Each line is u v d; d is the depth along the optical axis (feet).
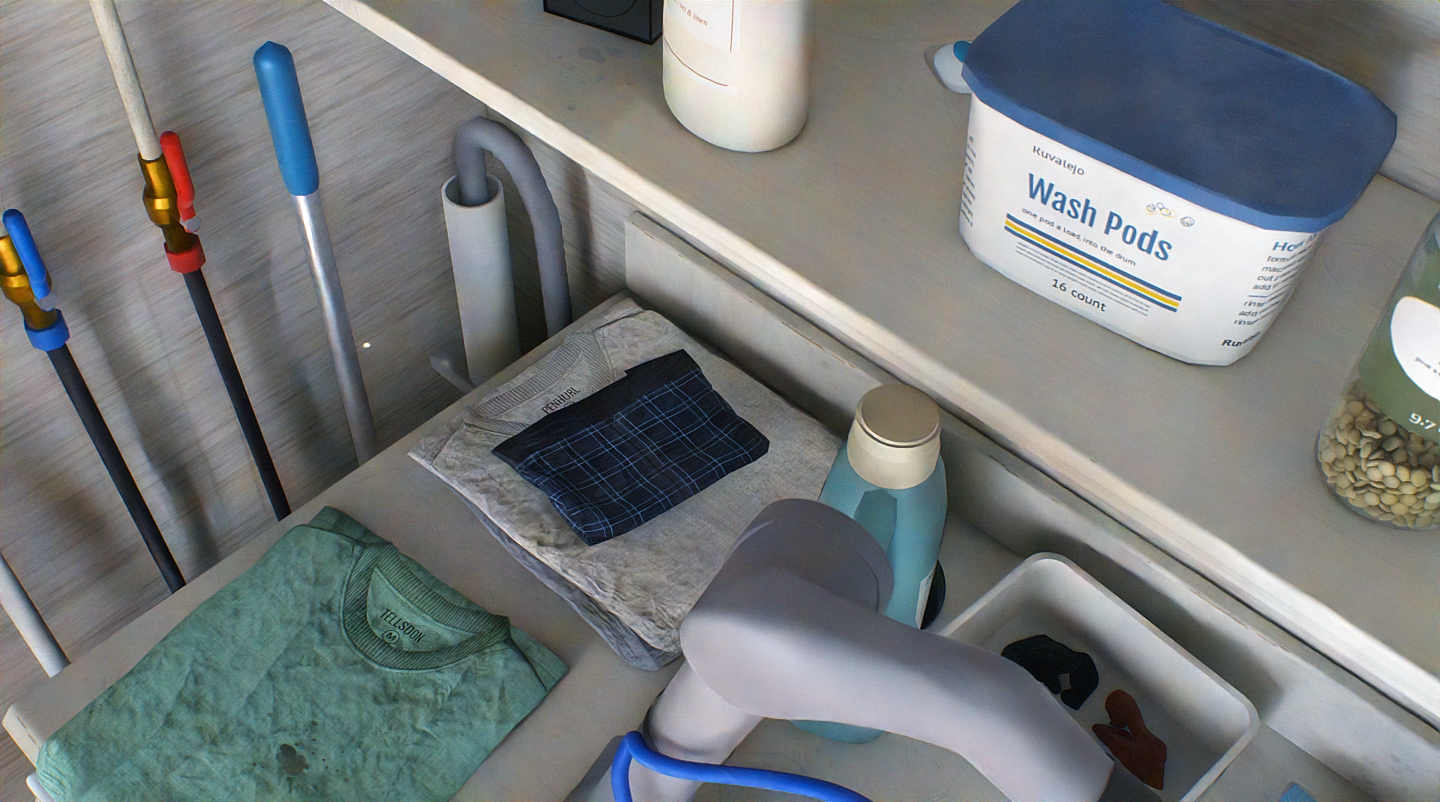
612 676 3.483
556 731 3.372
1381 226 2.375
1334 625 1.825
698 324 4.269
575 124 2.497
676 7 2.341
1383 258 2.317
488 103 2.618
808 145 2.476
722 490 3.749
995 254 2.232
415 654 3.468
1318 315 2.215
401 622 3.540
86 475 4.109
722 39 2.287
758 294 4.023
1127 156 1.921
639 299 4.421
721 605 1.757
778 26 2.264
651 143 2.466
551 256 4.333
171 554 4.406
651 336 4.131
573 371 4.061
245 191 3.993
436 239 4.739
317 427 4.797
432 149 4.486
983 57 2.074
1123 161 1.929
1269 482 1.972
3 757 4.475
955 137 2.506
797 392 4.092
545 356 4.098
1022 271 2.211
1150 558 3.418
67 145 3.469
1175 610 3.439
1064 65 2.075
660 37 2.698
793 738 3.380
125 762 3.187
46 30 3.258
